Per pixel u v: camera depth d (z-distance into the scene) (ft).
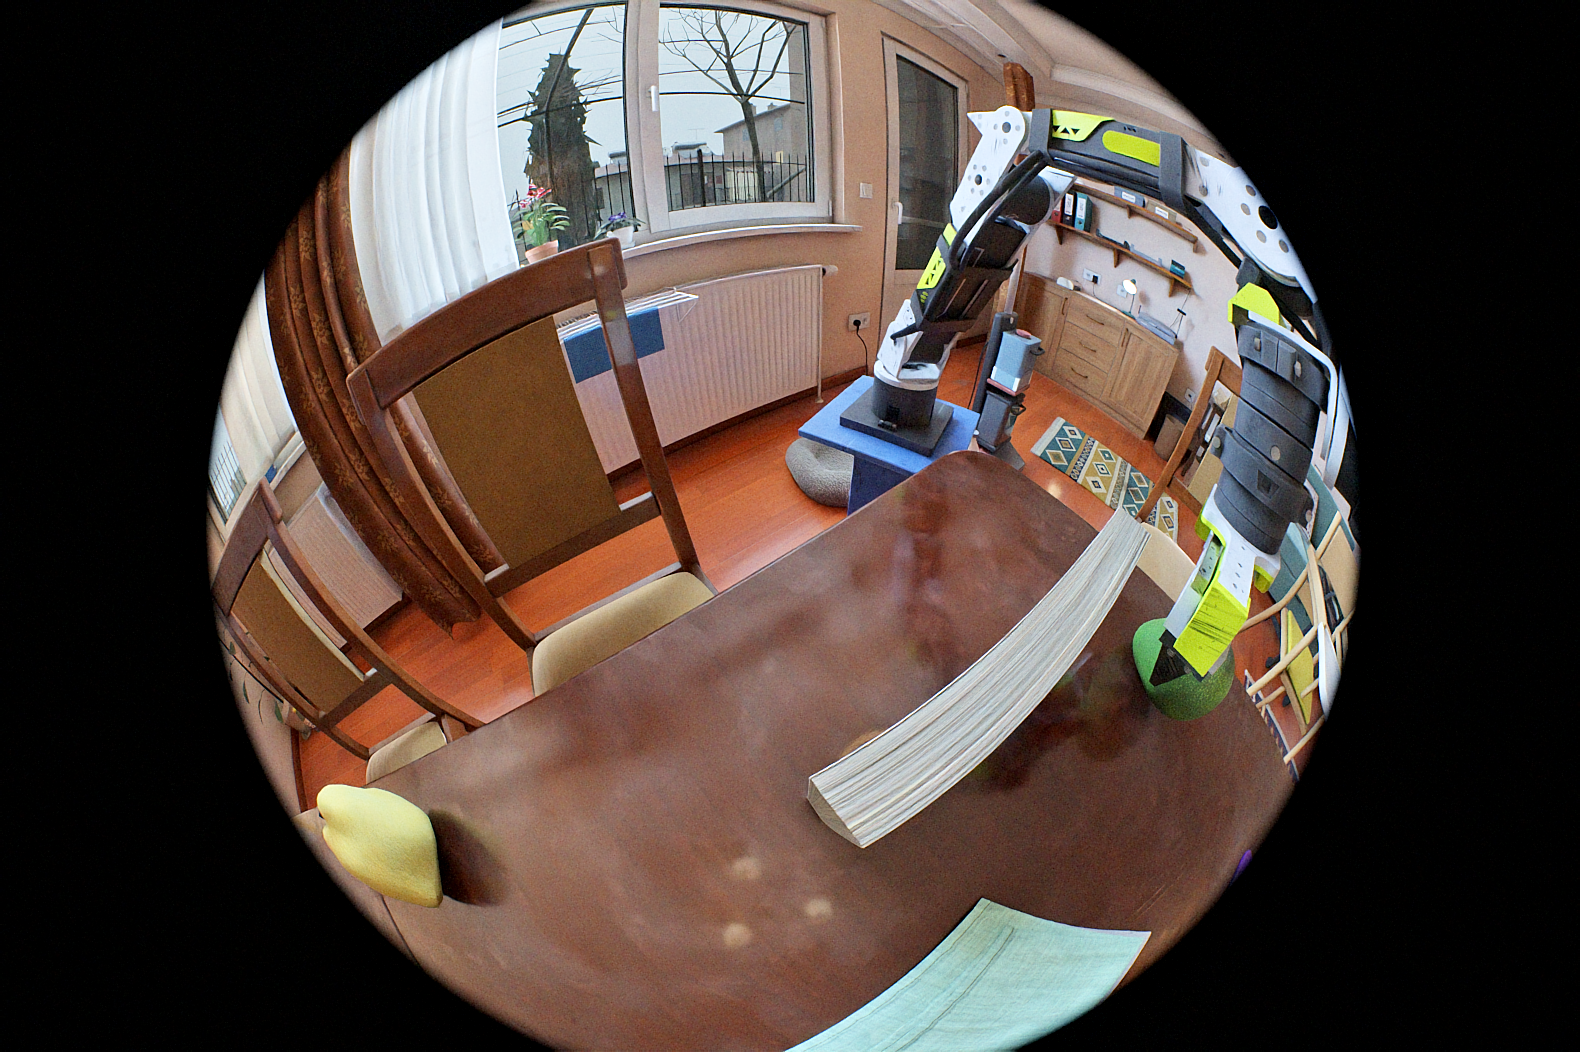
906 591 0.747
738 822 0.454
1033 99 2.378
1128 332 4.881
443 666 2.861
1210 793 0.223
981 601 0.717
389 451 0.867
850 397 1.955
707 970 0.243
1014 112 0.321
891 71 2.458
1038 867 0.319
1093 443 5.454
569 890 0.320
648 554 4.025
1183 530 3.870
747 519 4.344
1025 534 0.836
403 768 0.378
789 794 0.488
